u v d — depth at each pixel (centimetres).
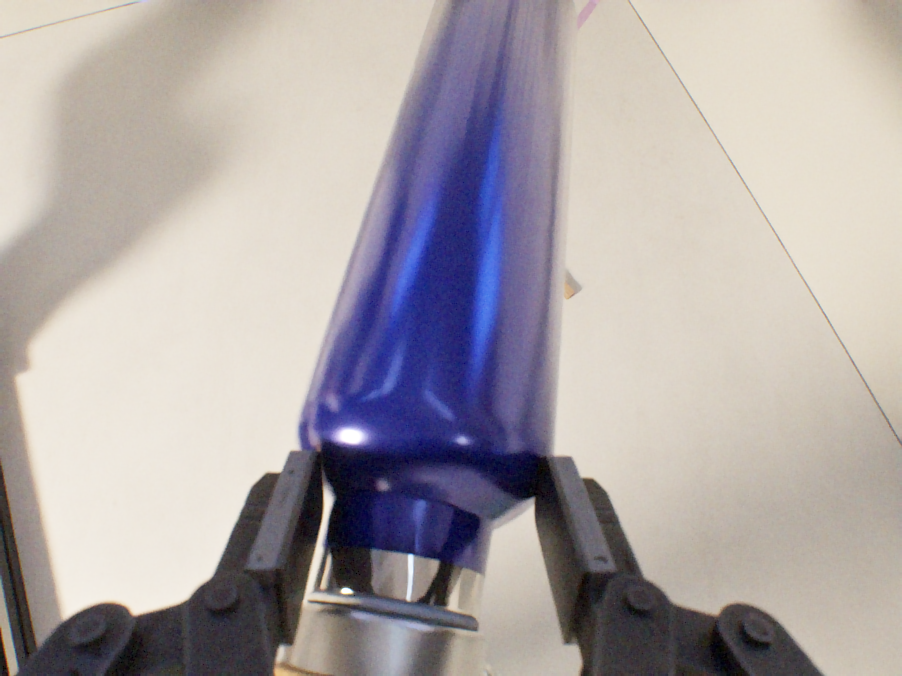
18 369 60.2
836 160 61.0
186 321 63.4
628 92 78.5
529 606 57.2
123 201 67.3
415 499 12.1
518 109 17.5
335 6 79.1
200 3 77.4
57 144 68.9
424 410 11.7
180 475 58.3
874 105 54.7
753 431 64.8
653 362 66.4
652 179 74.3
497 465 12.1
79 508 56.5
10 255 64.1
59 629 7.7
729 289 70.2
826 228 65.5
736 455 63.7
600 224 71.5
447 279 13.5
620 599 8.9
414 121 17.7
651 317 68.1
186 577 55.4
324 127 72.7
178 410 60.3
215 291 64.7
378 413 11.8
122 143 69.7
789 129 65.4
